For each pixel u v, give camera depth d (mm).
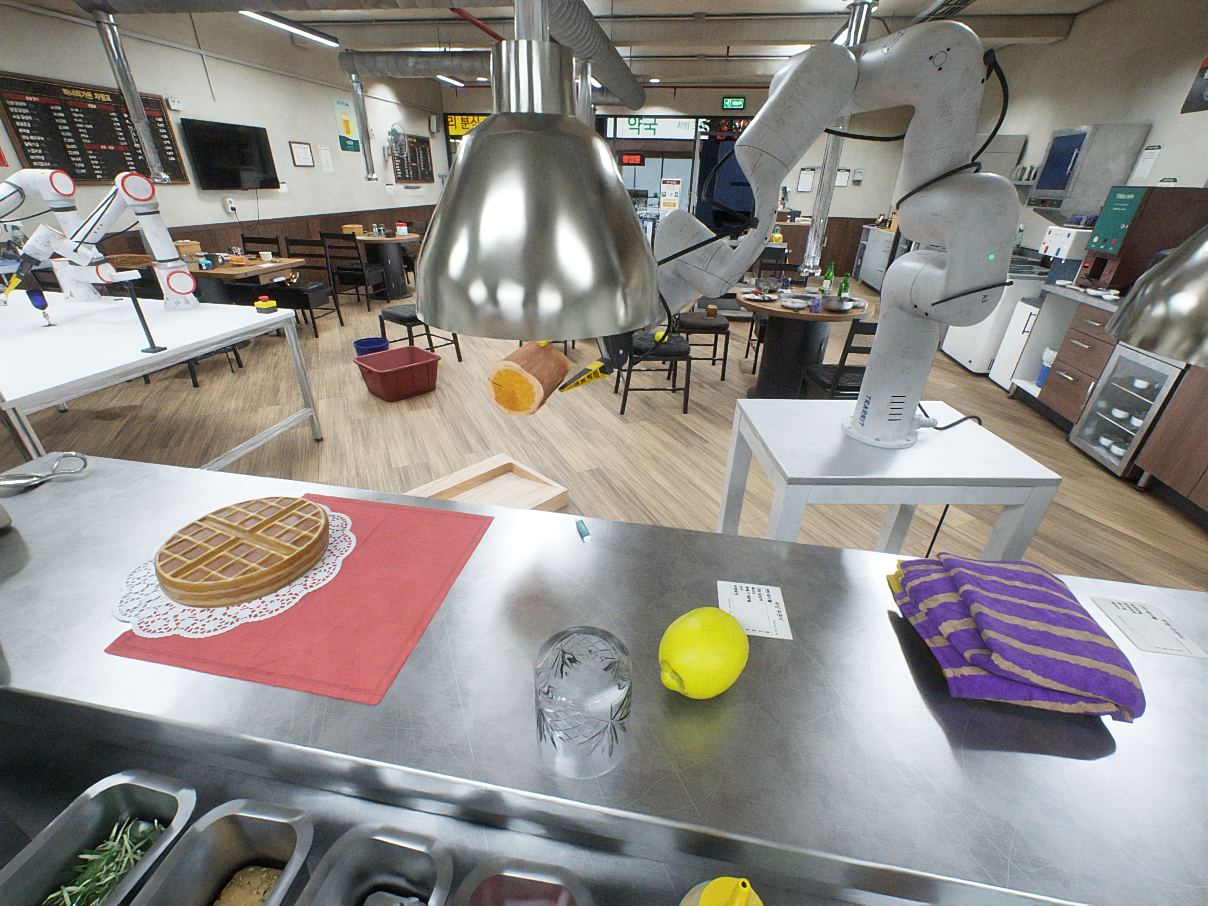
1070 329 3344
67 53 3671
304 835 419
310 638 533
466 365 4322
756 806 401
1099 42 4156
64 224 2577
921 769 430
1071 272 3661
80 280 2732
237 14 4927
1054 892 357
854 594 612
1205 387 2440
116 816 458
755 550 680
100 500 743
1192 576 2169
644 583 619
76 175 3787
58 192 2496
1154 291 281
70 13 3665
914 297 777
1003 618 511
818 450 872
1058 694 469
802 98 648
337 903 409
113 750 575
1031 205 4237
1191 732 466
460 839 507
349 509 738
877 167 8153
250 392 3685
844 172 8239
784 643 544
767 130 668
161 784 451
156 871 396
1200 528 2482
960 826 392
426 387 3740
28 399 1659
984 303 716
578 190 262
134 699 468
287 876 395
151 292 3439
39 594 579
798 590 615
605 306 272
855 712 475
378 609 571
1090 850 380
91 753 571
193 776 553
